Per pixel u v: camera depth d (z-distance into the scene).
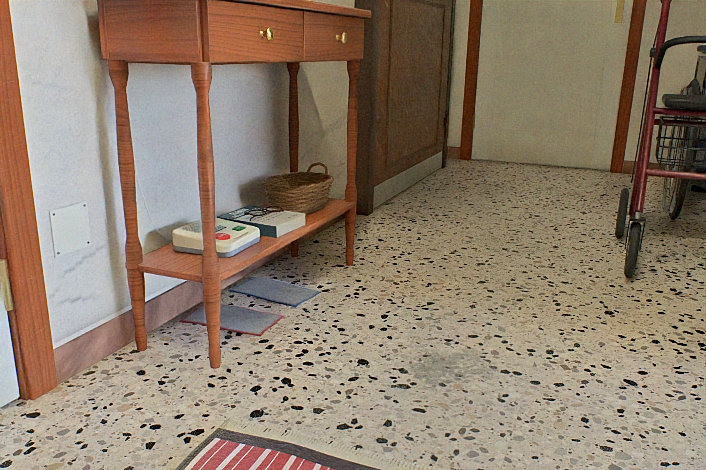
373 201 2.820
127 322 1.524
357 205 2.763
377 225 2.614
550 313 1.780
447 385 1.387
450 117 4.174
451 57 3.716
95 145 1.370
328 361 1.480
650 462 1.141
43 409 1.259
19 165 1.184
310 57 1.618
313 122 2.335
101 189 1.403
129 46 1.279
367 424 1.237
